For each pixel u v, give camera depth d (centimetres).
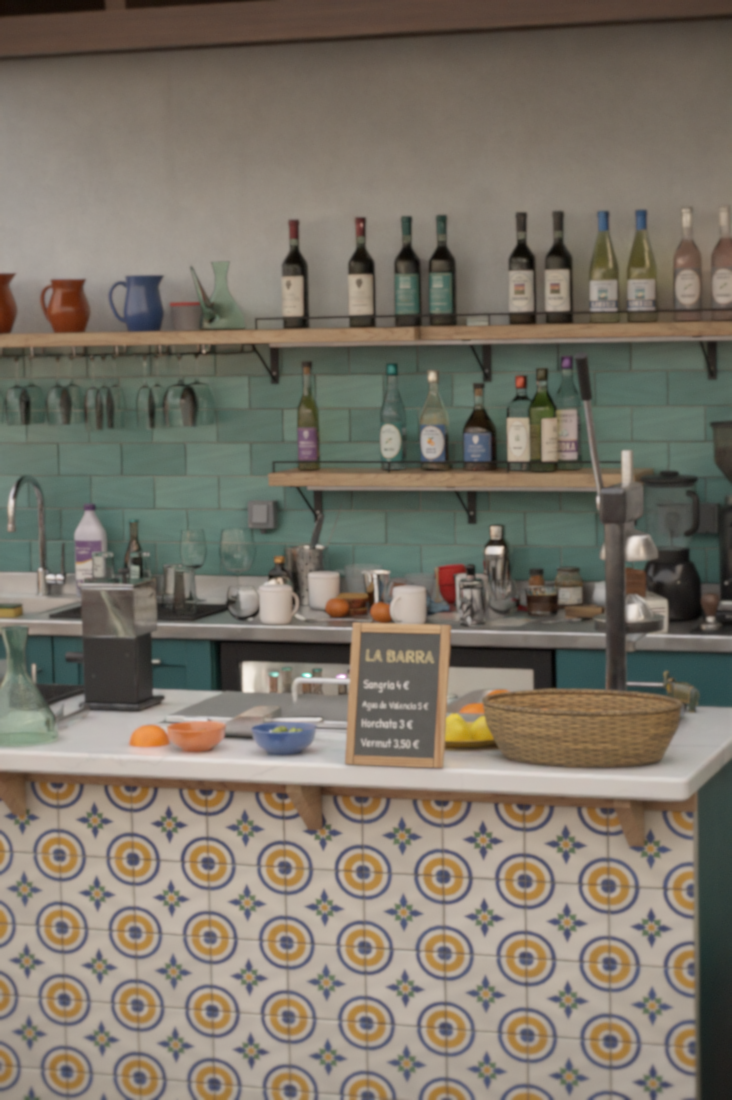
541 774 435.4
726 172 667.2
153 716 503.8
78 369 732.3
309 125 703.4
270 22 540.5
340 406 707.3
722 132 666.5
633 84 672.8
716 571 677.4
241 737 477.2
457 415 696.6
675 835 443.6
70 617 681.7
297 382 710.8
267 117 707.1
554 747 438.5
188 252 718.9
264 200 709.9
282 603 657.0
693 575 647.8
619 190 676.9
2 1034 491.2
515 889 454.1
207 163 714.3
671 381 676.3
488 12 524.9
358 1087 468.0
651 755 438.9
